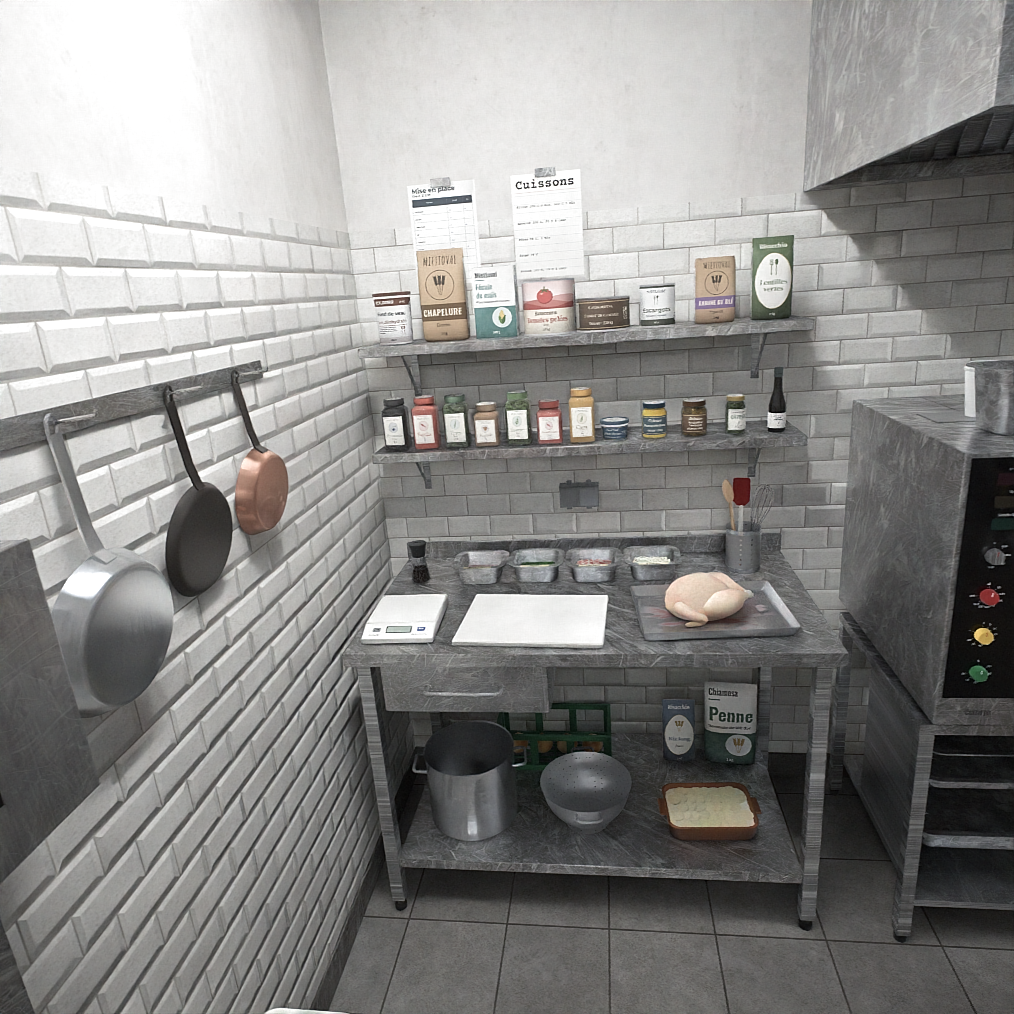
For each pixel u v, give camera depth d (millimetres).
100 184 1130
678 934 2023
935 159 1869
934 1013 1760
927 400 2047
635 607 1959
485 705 1896
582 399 2072
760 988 1853
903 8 1336
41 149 1012
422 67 2064
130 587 1071
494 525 2469
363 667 1915
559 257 2173
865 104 1541
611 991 1875
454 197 2159
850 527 2201
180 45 1360
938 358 2128
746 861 2004
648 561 2228
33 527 978
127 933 1138
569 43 1999
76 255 1073
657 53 1980
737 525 2249
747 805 2155
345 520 2131
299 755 1773
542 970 1946
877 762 2139
